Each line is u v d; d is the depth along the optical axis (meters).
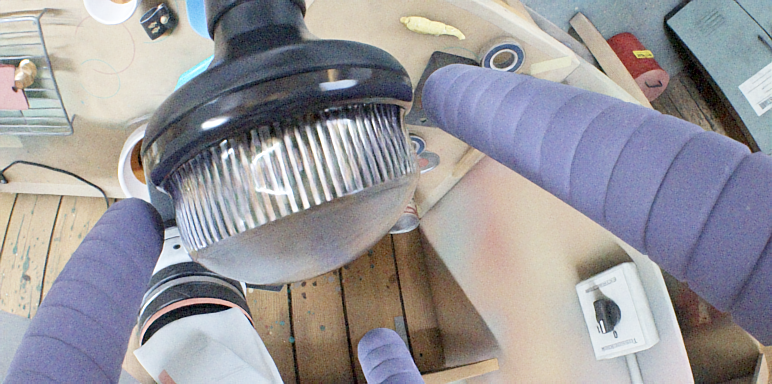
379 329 0.107
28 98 0.198
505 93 0.050
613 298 0.413
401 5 0.357
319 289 0.715
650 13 1.289
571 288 0.523
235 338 0.111
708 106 1.588
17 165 0.261
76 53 0.210
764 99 0.916
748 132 1.022
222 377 0.084
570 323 0.519
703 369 0.892
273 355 0.594
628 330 0.389
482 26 0.413
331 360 0.659
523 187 0.623
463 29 0.412
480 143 0.057
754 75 0.937
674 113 1.784
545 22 1.083
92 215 0.446
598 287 0.433
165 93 0.344
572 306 0.518
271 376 0.114
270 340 0.604
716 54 1.067
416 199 0.837
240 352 0.107
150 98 0.338
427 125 0.583
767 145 0.927
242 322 0.118
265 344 0.594
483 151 0.060
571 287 0.523
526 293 0.604
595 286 0.438
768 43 0.834
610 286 0.418
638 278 0.415
